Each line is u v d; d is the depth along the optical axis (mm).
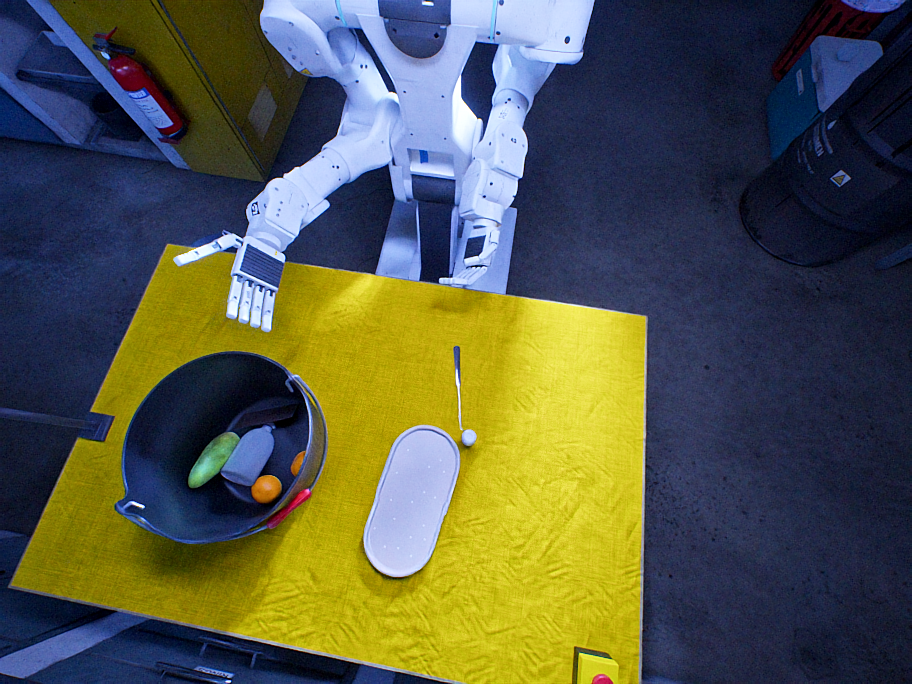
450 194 1014
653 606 1471
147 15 1308
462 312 999
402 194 1026
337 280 1031
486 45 2415
